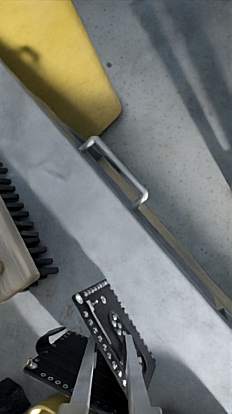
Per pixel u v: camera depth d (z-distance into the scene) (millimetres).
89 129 1160
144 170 1212
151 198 1190
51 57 732
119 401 235
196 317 292
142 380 183
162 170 1188
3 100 402
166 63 1232
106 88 1015
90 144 460
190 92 1186
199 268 875
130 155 1240
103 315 262
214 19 1186
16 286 292
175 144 1182
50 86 812
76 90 906
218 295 850
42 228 360
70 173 356
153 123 1222
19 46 644
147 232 320
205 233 1108
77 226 345
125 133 1258
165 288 305
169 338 298
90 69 873
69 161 358
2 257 301
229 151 1112
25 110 388
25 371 245
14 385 342
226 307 840
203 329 289
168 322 300
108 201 336
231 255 1070
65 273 344
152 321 305
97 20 1366
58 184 360
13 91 398
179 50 1220
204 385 283
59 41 709
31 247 360
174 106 1201
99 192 341
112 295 307
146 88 1249
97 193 342
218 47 1169
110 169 1003
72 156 358
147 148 1219
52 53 724
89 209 343
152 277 310
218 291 851
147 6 1290
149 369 270
